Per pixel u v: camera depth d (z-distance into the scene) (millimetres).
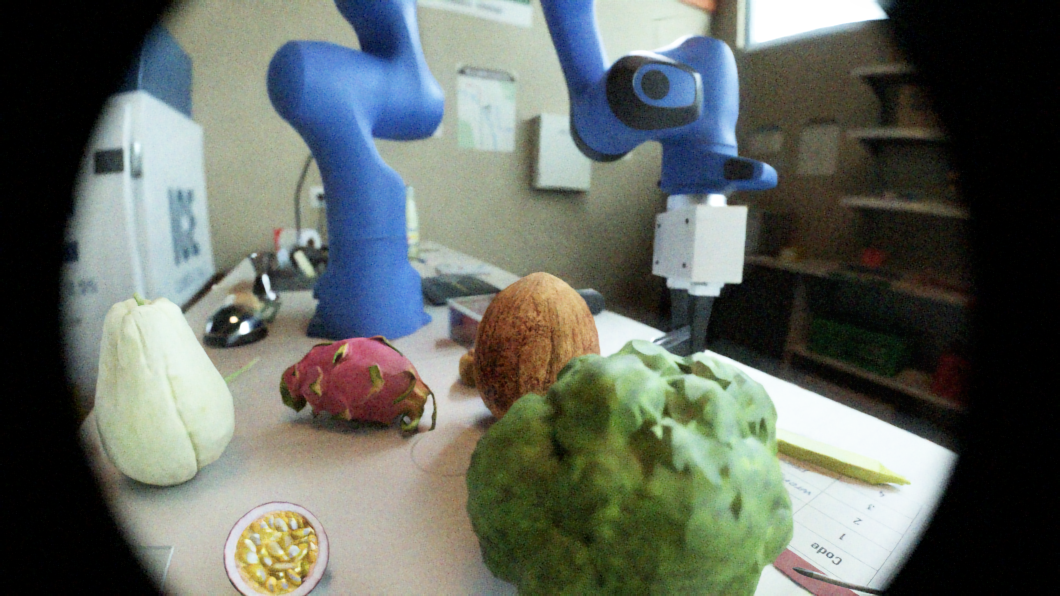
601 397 146
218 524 221
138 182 893
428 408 380
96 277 843
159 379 214
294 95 429
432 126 591
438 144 1887
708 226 422
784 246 1931
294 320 633
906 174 1621
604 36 2134
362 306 542
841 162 1896
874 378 1517
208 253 1489
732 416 146
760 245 2005
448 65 1819
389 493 265
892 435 336
